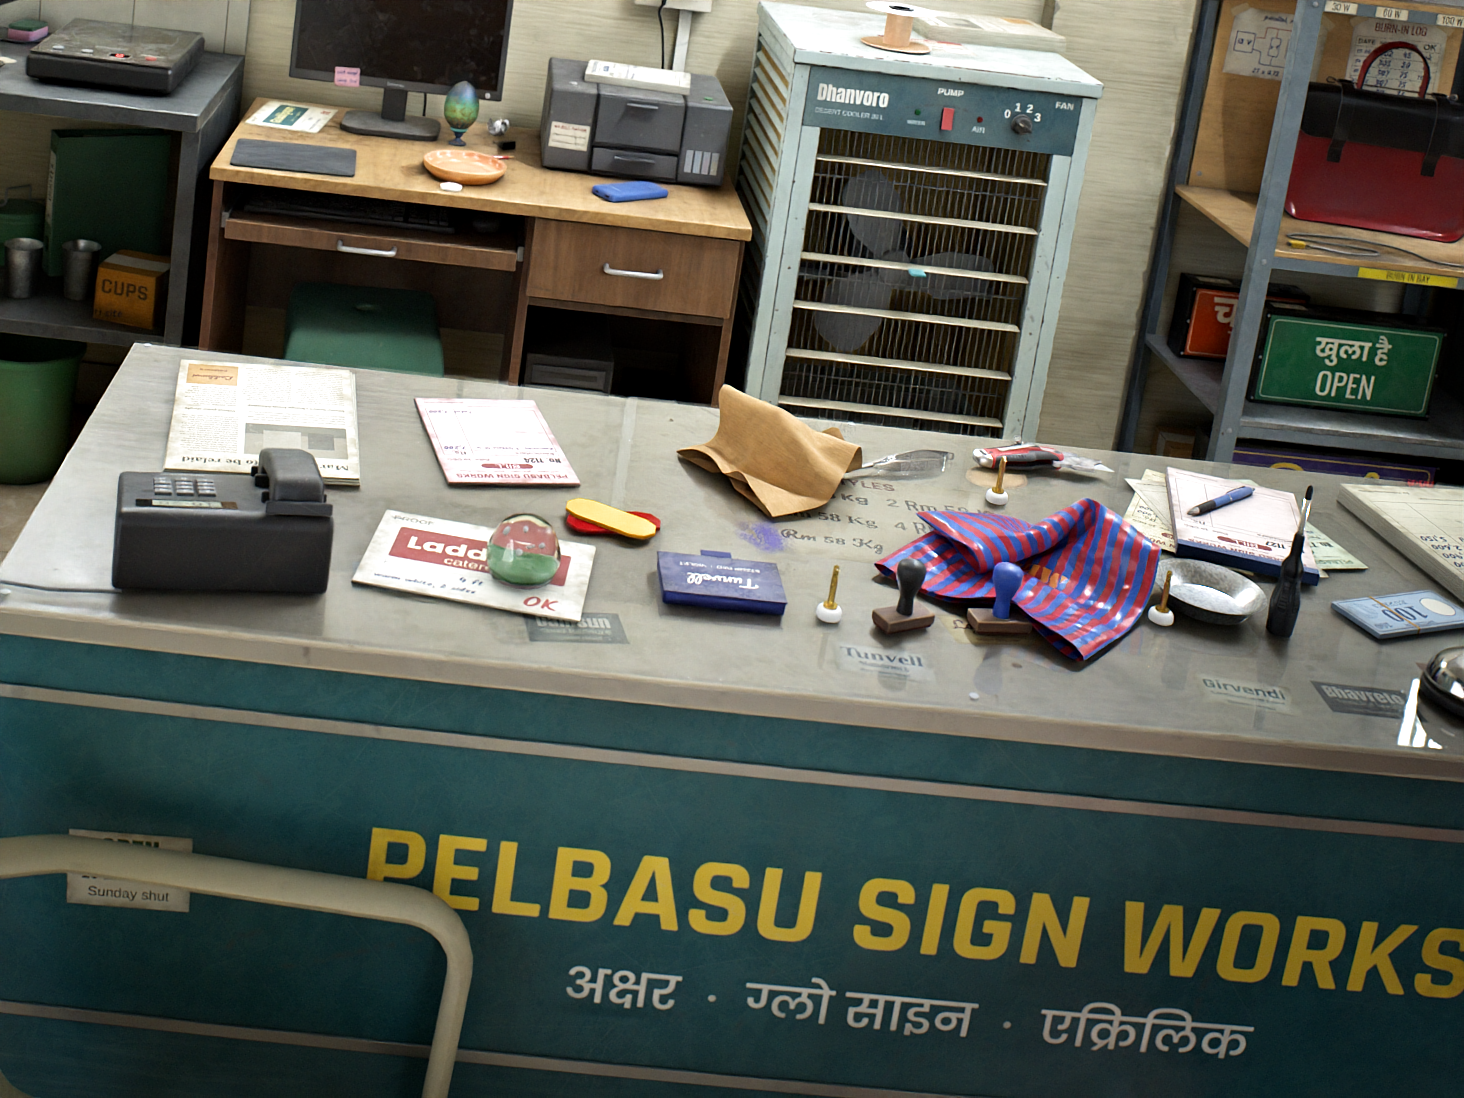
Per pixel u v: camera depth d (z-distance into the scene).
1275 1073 1.605
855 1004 1.587
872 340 3.821
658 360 3.932
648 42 3.809
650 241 3.260
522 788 1.546
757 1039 1.592
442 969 1.577
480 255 3.253
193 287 3.438
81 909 1.564
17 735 1.534
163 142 3.720
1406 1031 1.599
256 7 3.788
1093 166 3.782
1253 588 1.756
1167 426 3.910
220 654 1.500
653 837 1.556
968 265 3.359
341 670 1.504
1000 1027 1.593
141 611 1.512
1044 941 1.578
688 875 1.563
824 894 1.567
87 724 1.532
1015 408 3.357
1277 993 1.590
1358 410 3.546
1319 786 1.554
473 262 3.255
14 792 1.543
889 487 1.956
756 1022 1.589
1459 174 3.607
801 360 3.828
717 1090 1.601
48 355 3.664
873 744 1.542
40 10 3.765
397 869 1.559
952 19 3.598
